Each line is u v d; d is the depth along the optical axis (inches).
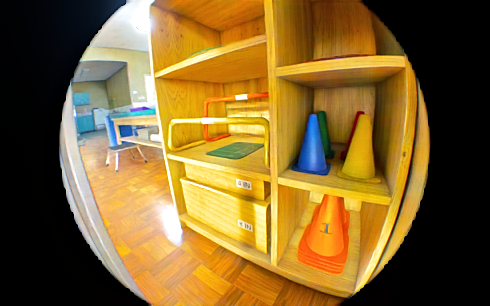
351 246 20.44
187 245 26.72
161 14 23.29
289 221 21.51
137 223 32.30
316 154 16.38
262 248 21.21
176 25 25.91
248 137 37.01
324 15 23.37
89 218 6.10
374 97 22.62
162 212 36.27
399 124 10.66
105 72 256.02
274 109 14.56
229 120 19.26
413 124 9.03
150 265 22.39
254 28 30.47
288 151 18.34
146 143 79.32
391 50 11.80
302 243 20.01
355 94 24.04
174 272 21.48
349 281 15.45
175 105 27.81
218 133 37.60
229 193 22.61
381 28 14.23
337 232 17.53
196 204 27.61
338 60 10.91
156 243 27.02
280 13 13.85
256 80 33.02
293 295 17.56
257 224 20.64
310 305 15.84
